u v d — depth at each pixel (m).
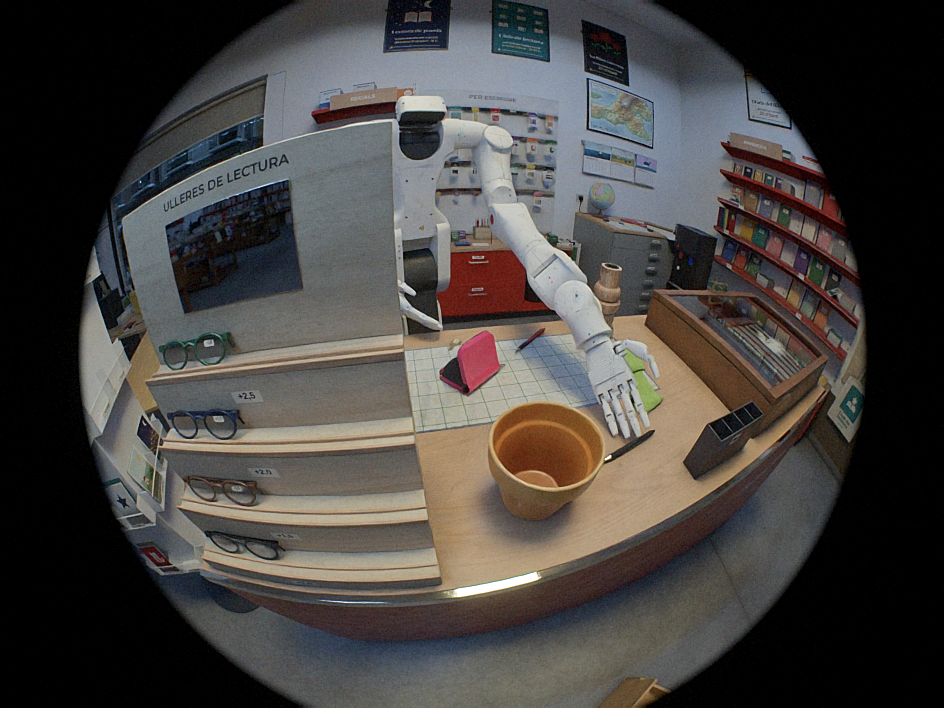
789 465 1.243
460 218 2.607
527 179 2.510
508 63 1.843
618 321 0.895
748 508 1.107
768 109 1.034
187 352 0.262
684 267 2.261
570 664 0.676
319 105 1.636
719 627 0.590
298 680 0.495
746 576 0.759
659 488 0.429
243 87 1.416
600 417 0.575
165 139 1.290
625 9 1.254
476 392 0.632
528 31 1.620
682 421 0.552
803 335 0.668
